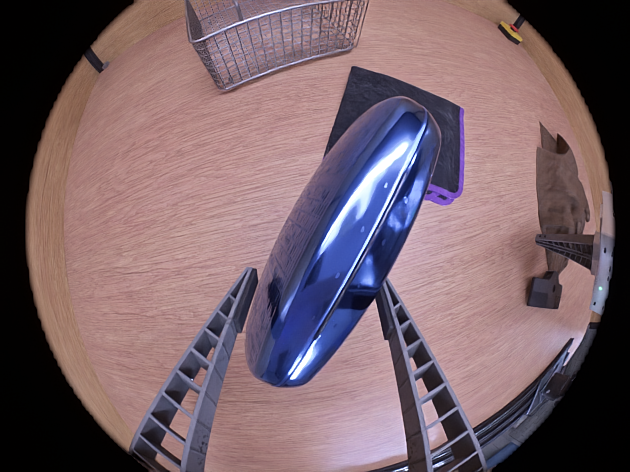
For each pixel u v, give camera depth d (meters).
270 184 0.266
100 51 0.205
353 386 0.245
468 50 0.310
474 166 0.279
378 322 0.254
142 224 0.256
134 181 0.261
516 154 0.286
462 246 0.266
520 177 0.282
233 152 0.268
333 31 0.296
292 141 0.272
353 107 0.270
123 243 0.252
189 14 0.184
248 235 0.259
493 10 0.277
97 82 0.282
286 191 0.266
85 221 0.251
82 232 0.249
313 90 0.281
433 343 0.253
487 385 0.247
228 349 0.071
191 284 0.251
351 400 0.243
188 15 0.179
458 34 0.316
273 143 0.271
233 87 0.278
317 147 0.272
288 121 0.275
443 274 0.262
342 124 0.266
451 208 0.271
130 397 0.223
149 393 0.229
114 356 0.231
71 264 0.241
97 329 0.234
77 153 0.262
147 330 0.241
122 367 0.230
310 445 0.232
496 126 0.289
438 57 0.299
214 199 0.262
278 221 0.262
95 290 0.241
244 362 0.244
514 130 0.292
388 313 0.084
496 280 0.264
